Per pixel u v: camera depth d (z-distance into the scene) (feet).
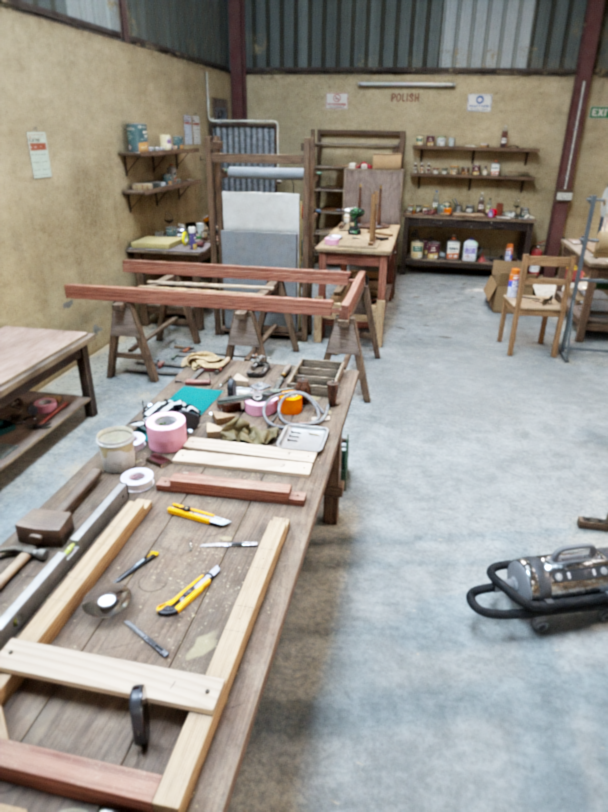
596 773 5.658
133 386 14.158
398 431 12.227
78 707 3.584
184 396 7.809
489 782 5.579
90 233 15.396
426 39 23.629
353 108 24.878
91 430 12.064
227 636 3.940
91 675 3.574
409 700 6.407
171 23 19.519
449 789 5.517
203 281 20.747
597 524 9.176
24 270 12.933
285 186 26.812
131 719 3.238
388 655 6.967
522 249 25.666
